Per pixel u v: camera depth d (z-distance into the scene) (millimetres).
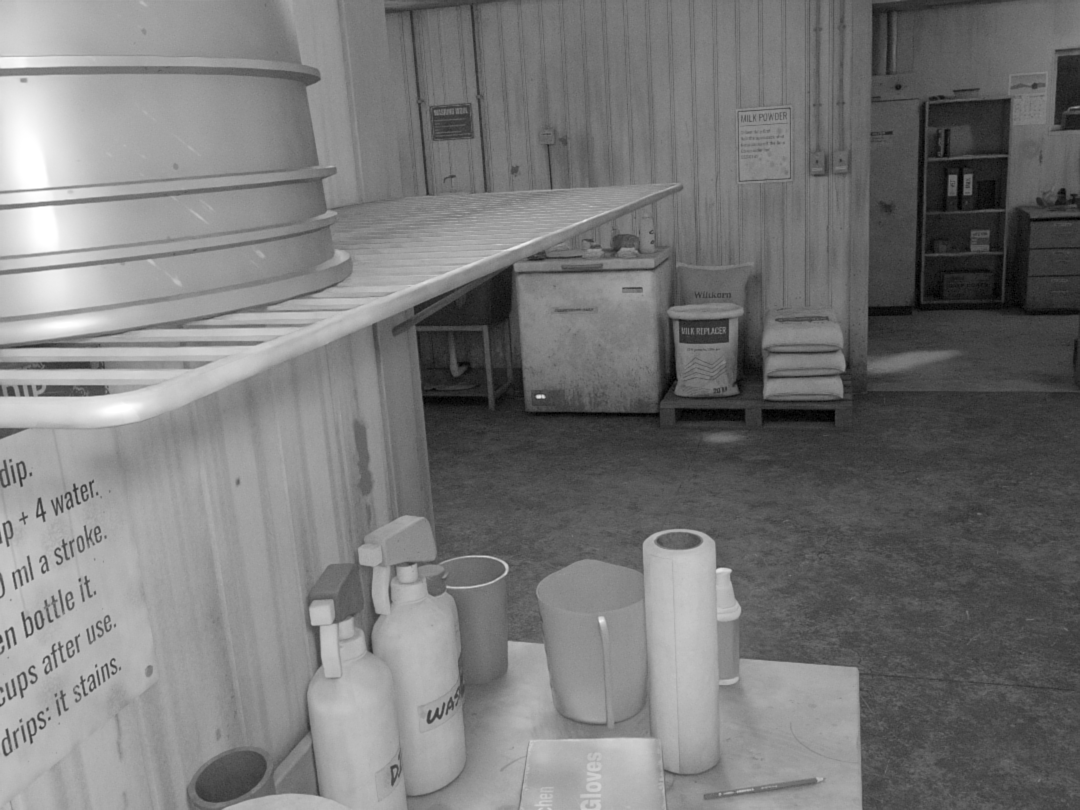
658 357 5441
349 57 1069
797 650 2997
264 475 929
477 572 1238
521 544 3923
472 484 4654
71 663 694
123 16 335
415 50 5967
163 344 789
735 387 5367
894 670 2853
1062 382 5708
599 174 5893
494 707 1138
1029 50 7679
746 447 4926
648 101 5715
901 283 7818
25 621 654
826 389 5104
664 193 956
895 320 7759
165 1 346
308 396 1004
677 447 4998
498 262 497
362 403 1118
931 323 7559
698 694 972
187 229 356
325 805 609
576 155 5901
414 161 6170
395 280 442
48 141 326
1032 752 2450
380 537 922
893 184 7654
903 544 3689
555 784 870
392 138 1175
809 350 5070
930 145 8021
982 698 2689
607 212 736
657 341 5416
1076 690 2697
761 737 1049
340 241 642
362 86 1097
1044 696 2679
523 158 5989
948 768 2411
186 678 820
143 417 249
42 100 324
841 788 961
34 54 321
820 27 5382
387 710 873
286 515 966
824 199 5596
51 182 328
